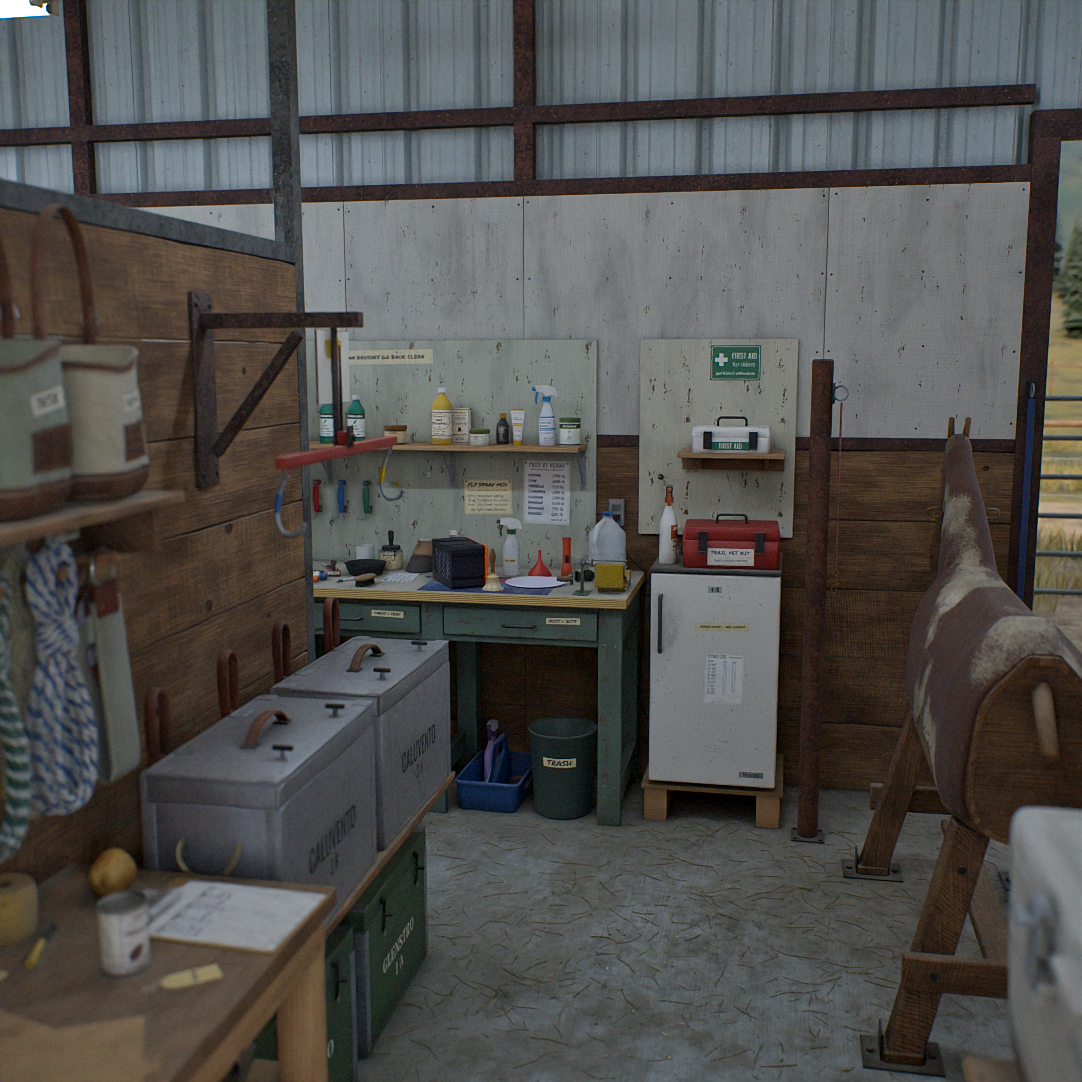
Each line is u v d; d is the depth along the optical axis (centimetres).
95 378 195.9
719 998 337.2
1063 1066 136.3
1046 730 271.7
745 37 469.6
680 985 344.2
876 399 474.3
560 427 485.3
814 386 424.1
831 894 402.4
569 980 347.1
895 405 473.2
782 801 486.9
